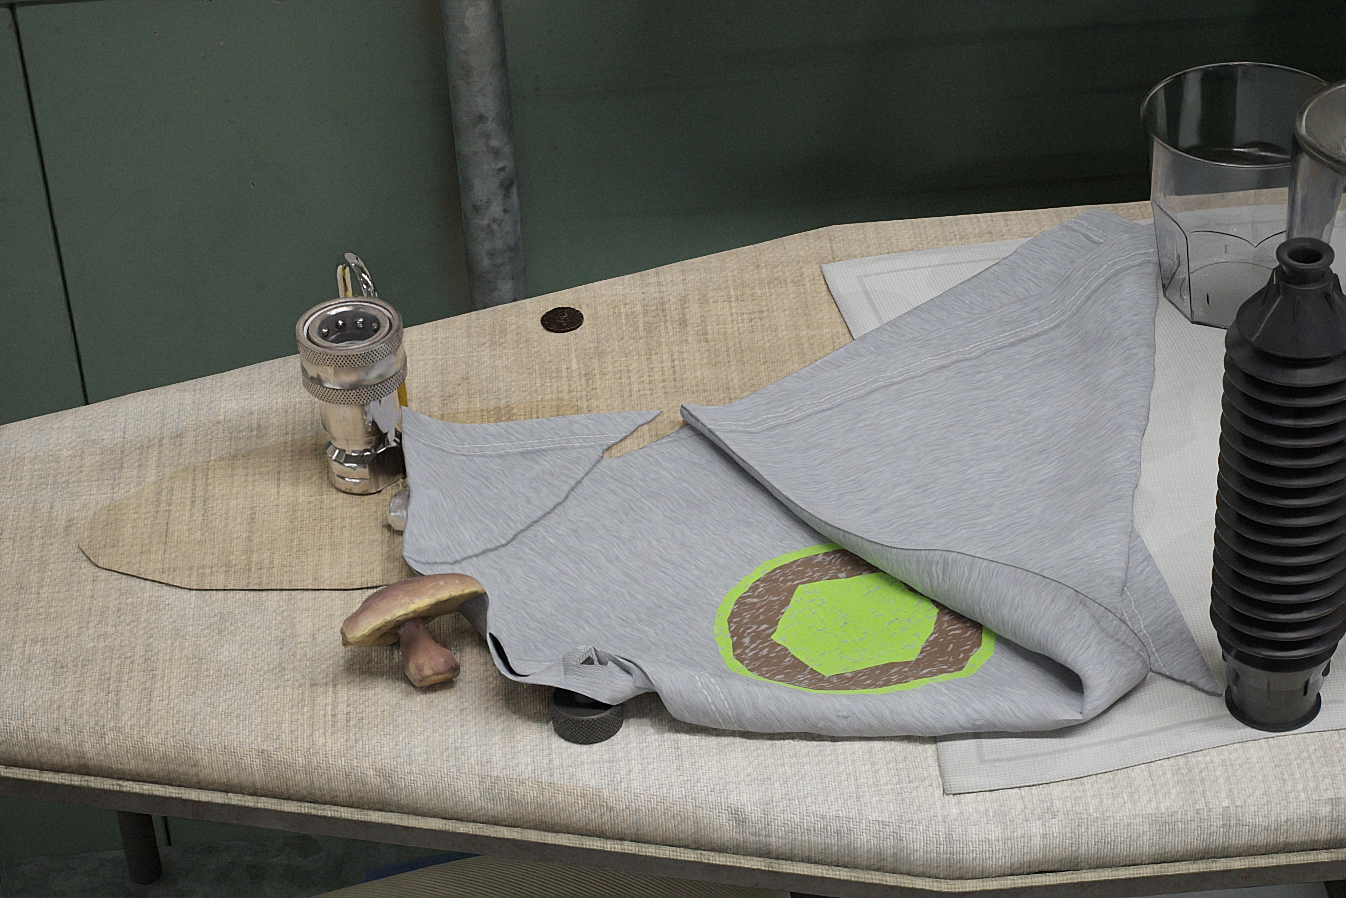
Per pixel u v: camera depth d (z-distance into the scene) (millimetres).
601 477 1280
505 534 1252
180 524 1273
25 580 1250
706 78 1542
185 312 1599
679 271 1405
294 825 1191
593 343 1363
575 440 1301
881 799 1126
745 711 1145
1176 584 1211
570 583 1228
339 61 1525
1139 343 1314
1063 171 1584
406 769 1158
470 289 1541
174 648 1212
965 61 1545
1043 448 1275
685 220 1586
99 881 1565
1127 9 1535
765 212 1587
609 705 1153
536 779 1148
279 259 1585
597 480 1278
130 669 1203
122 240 1573
